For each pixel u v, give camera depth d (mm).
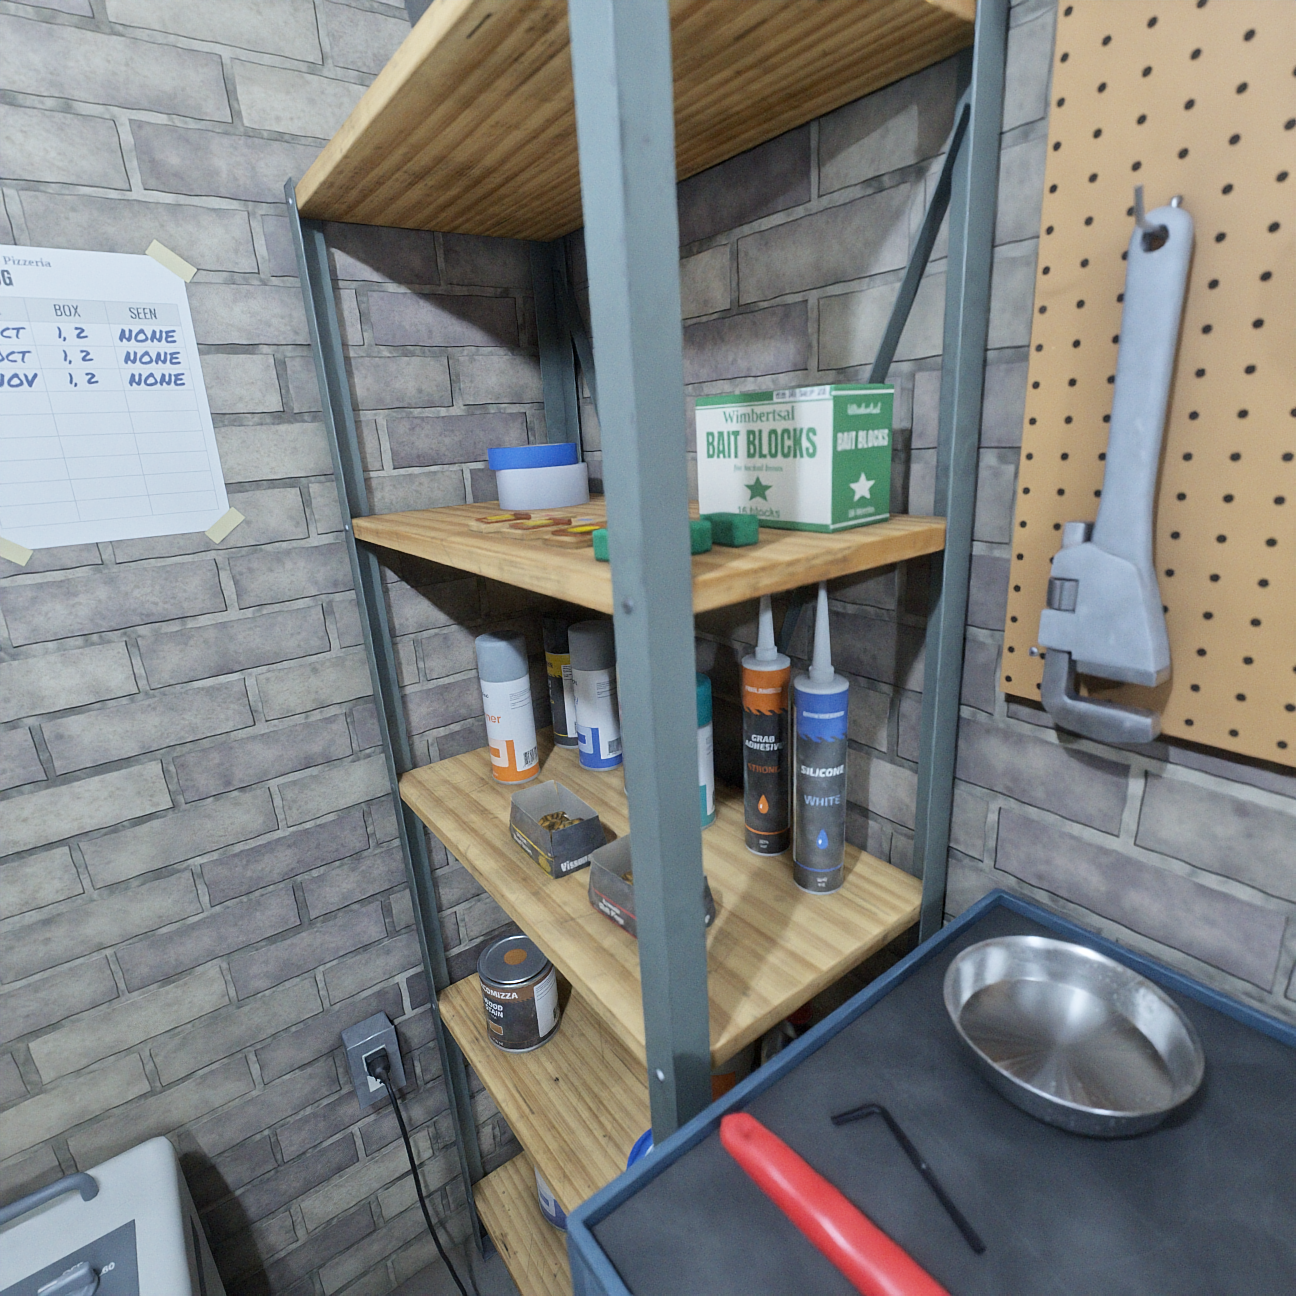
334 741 978
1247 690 464
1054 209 491
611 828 847
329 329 854
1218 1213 390
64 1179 784
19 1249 750
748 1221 403
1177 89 424
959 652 630
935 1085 477
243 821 929
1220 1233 380
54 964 835
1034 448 537
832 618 756
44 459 739
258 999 987
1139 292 440
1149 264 433
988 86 499
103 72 705
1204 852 522
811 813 683
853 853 770
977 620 625
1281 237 403
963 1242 385
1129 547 470
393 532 763
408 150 641
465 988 1134
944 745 647
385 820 1045
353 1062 1045
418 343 937
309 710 950
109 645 806
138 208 743
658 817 453
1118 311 474
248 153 788
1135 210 410
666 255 373
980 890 683
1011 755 628
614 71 336
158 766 859
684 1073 521
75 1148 887
